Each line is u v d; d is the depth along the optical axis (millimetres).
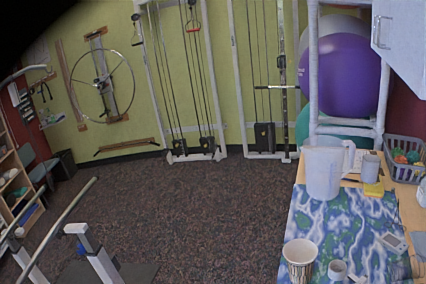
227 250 2245
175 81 2546
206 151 3076
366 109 1424
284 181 2780
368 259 912
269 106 2640
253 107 2774
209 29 2095
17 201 2402
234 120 2906
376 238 968
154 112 2837
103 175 3204
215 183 2821
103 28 1921
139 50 2222
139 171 3137
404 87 1567
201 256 2219
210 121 2927
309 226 1011
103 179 3136
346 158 1292
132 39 2106
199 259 2202
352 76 1243
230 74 2490
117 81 2490
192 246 2290
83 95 2575
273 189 2704
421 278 862
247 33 2133
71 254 2338
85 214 2708
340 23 1528
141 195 2804
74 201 1402
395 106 1851
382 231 988
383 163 1273
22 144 2585
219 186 2783
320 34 1596
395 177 1152
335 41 1198
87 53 2032
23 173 2410
